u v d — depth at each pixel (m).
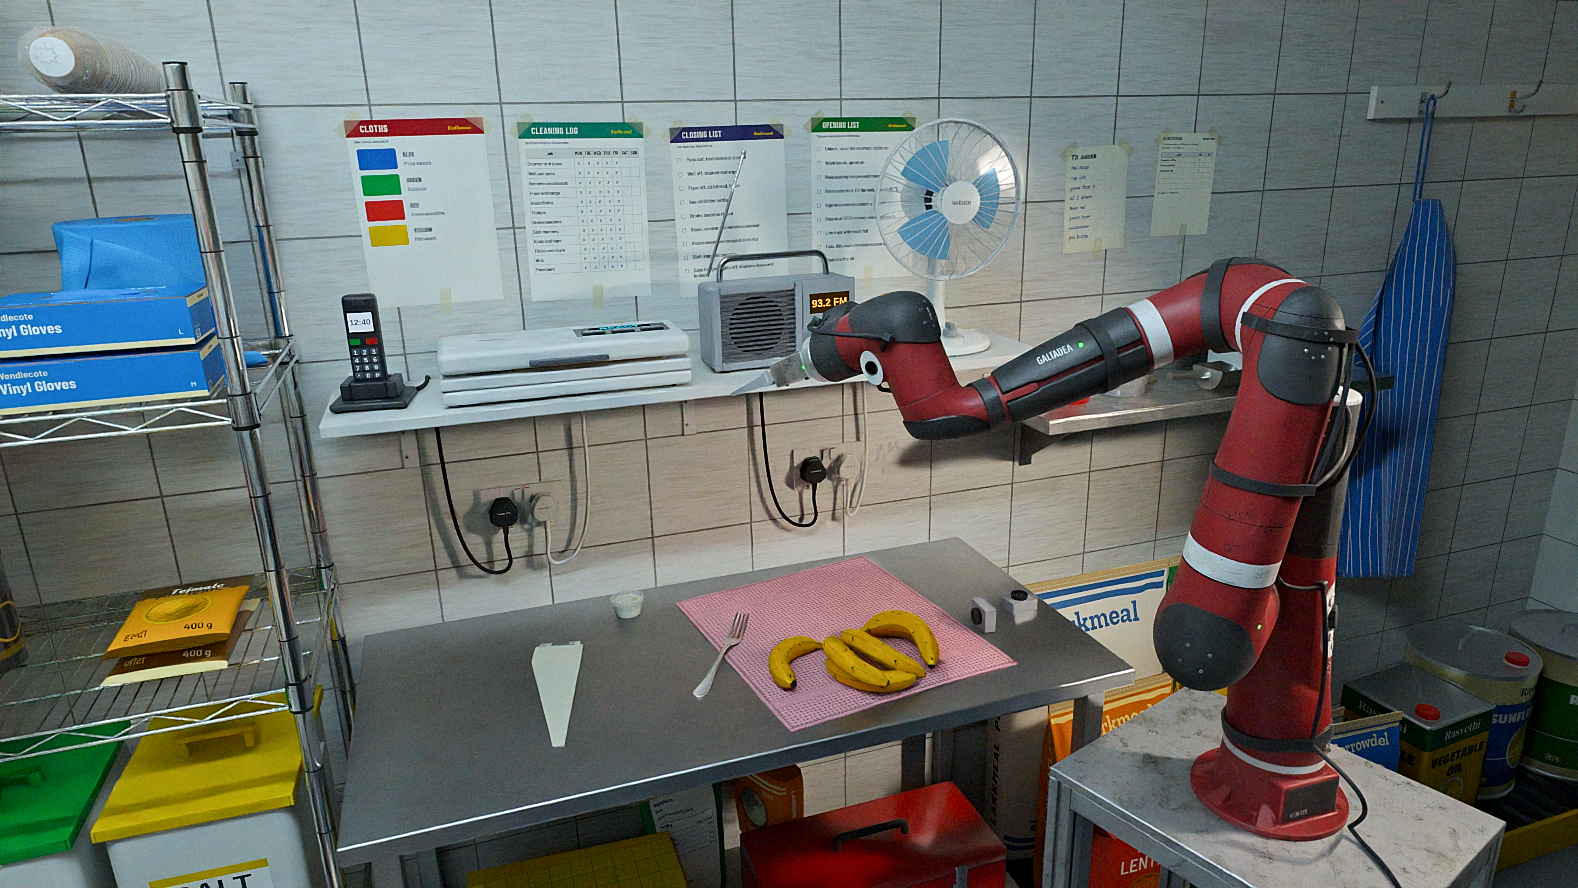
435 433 1.723
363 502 1.715
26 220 1.445
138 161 1.470
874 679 1.503
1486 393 2.582
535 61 1.610
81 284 1.275
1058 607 2.133
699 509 1.930
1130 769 1.504
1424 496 2.409
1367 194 2.264
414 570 1.778
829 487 2.012
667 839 1.829
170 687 1.694
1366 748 2.133
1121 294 2.117
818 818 1.931
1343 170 2.222
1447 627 2.625
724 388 1.579
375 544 1.742
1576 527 2.736
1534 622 2.640
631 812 2.072
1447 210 2.359
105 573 1.611
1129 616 2.189
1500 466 2.682
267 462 1.645
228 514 1.648
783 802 1.924
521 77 1.610
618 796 1.343
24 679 1.615
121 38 1.422
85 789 1.416
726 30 1.696
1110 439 2.216
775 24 1.720
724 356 1.643
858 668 1.511
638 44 1.655
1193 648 1.196
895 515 2.083
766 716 1.493
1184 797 1.438
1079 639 1.696
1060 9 1.888
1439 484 2.621
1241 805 1.398
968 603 1.834
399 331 1.657
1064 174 1.990
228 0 1.451
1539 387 2.645
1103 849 1.910
